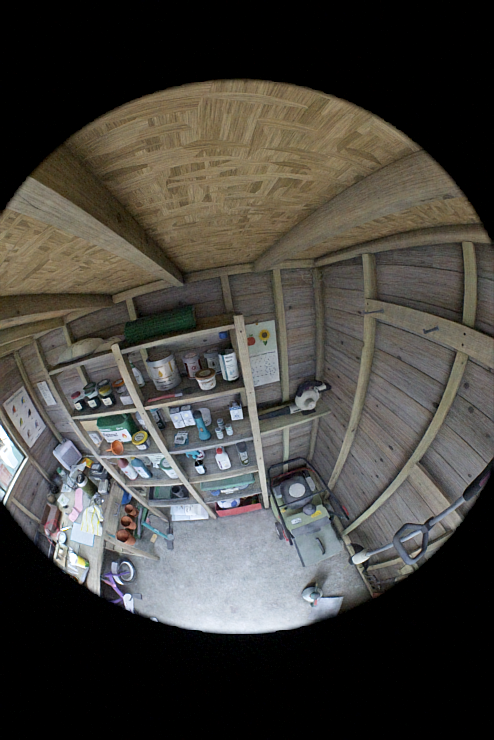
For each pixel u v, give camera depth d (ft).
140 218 0.759
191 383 2.964
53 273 0.838
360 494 2.645
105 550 2.492
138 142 0.228
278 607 1.255
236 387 2.663
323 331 3.575
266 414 3.566
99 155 0.201
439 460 1.028
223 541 3.541
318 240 1.199
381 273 1.767
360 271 2.138
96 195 0.337
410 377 1.639
